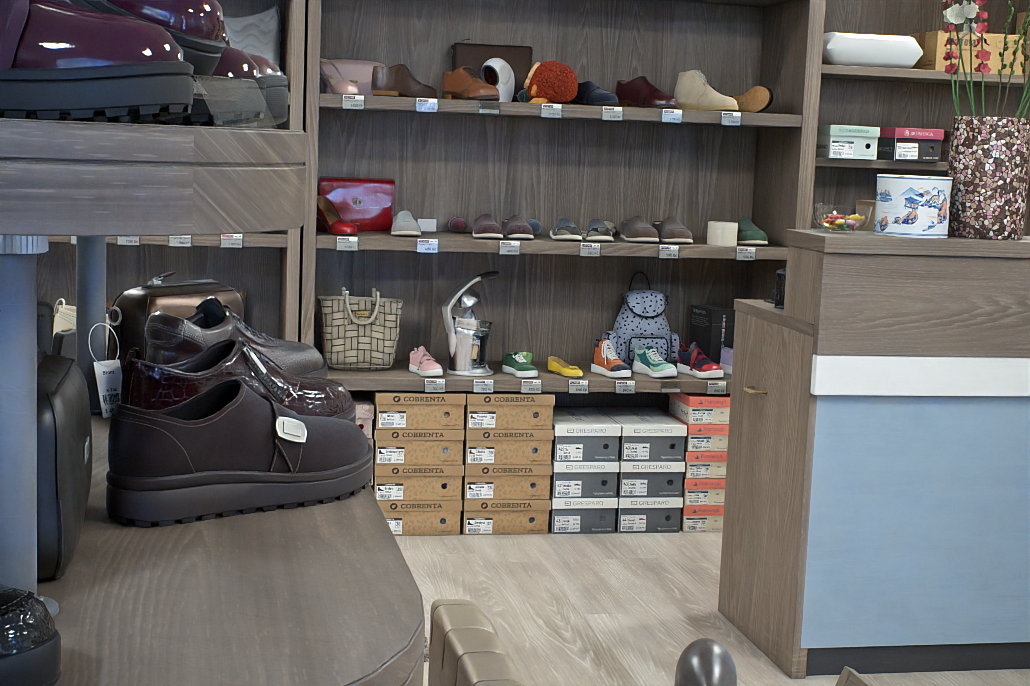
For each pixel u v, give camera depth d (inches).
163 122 47.58
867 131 211.26
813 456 149.65
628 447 205.44
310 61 190.35
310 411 61.32
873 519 151.81
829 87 222.30
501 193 214.45
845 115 223.35
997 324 150.29
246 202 37.53
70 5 35.86
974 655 156.95
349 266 211.68
